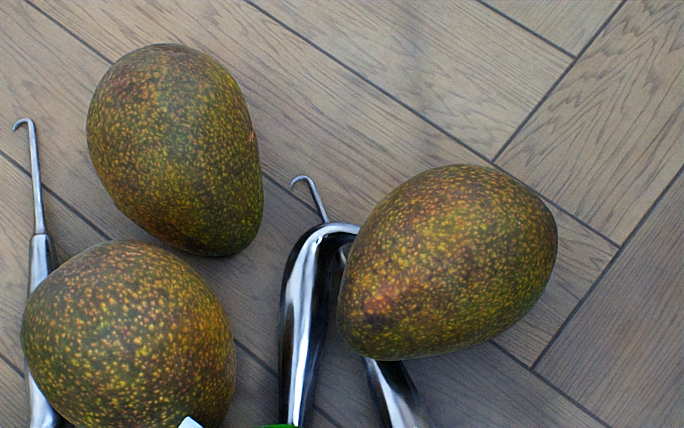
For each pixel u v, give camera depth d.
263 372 0.389
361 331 0.344
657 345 0.380
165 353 0.314
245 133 0.373
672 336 0.381
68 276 0.319
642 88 0.425
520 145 0.419
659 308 0.386
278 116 0.435
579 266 0.395
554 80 0.430
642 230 0.399
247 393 0.386
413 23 0.449
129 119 0.354
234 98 0.373
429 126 0.427
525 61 0.435
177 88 0.356
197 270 0.409
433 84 0.435
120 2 0.468
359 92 0.437
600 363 0.379
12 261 0.418
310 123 0.432
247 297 0.402
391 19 0.450
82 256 0.326
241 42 0.453
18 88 0.453
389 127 0.428
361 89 0.437
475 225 0.330
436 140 0.424
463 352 0.385
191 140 0.354
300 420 0.367
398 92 0.435
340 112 0.433
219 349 0.333
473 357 0.384
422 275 0.328
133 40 0.458
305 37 0.451
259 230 0.414
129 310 0.311
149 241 0.416
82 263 0.322
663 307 0.386
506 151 0.419
